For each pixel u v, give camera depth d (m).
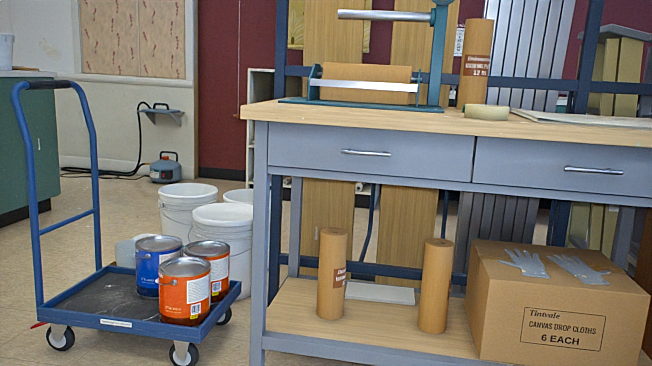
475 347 1.612
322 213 2.228
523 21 1.857
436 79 1.735
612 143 1.281
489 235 2.152
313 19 1.984
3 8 4.505
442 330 1.689
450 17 1.895
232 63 4.354
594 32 1.765
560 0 1.816
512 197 2.063
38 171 3.240
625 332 1.466
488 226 2.118
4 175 2.977
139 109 4.478
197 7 4.300
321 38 2.000
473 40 1.697
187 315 1.673
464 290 2.227
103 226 3.133
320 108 1.479
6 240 2.818
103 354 1.785
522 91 1.933
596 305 1.462
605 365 1.495
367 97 1.703
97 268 2.068
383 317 1.774
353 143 1.430
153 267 1.859
